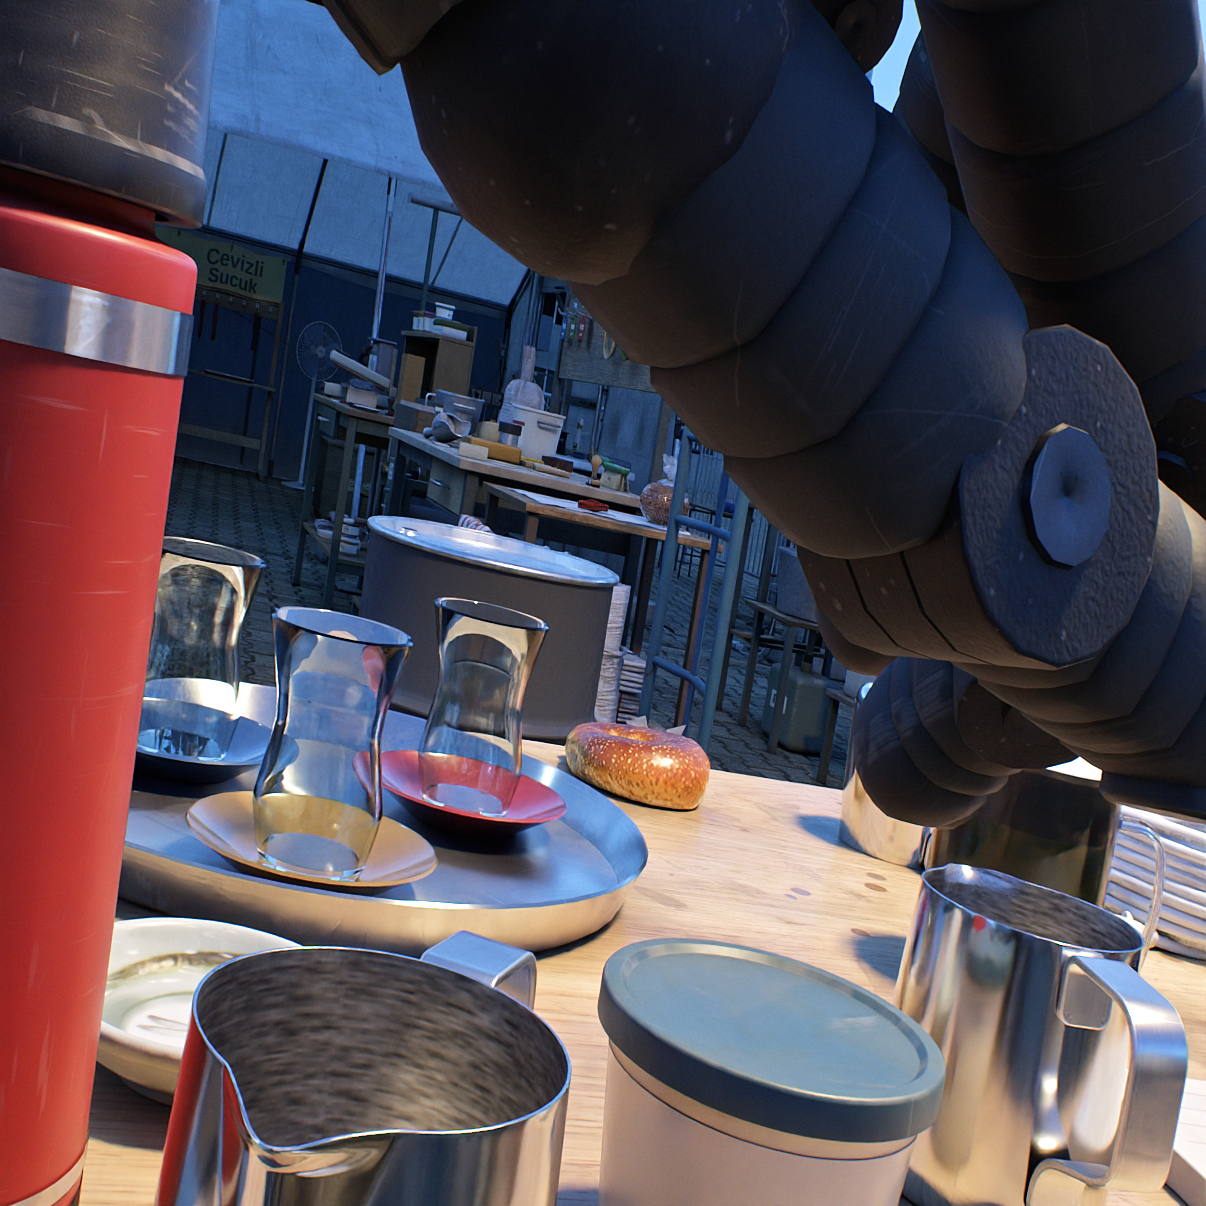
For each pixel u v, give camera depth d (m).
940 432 0.082
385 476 5.914
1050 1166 0.437
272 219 12.549
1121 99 0.089
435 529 2.821
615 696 3.411
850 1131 0.344
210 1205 0.248
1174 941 0.843
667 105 0.072
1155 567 0.091
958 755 0.136
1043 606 0.086
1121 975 0.431
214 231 12.631
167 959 0.474
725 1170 0.350
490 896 0.648
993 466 0.084
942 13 0.090
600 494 4.250
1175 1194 0.523
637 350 0.086
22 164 0.279
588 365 5.037
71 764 0.304
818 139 0.077
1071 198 0.093
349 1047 0.314
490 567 2.416
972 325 0.082
